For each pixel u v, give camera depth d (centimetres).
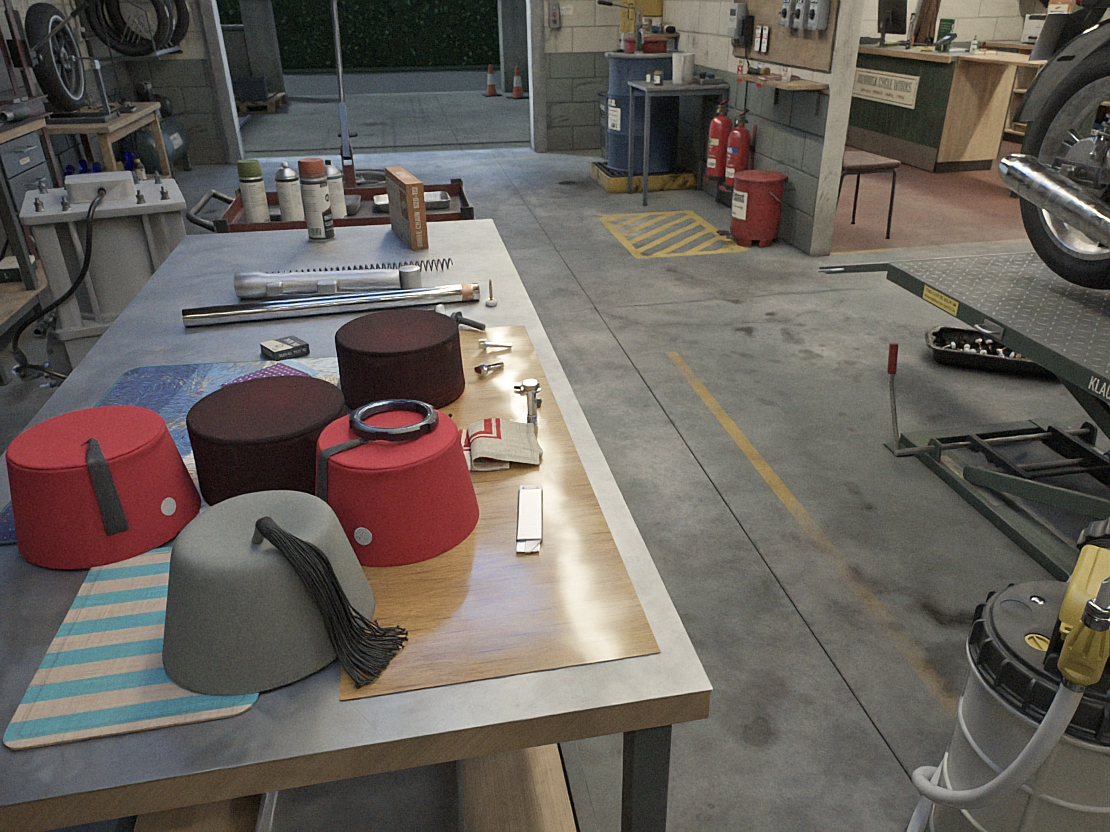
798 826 159.3
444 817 131.9
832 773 169.9
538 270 479.9
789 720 182.2
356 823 131.1
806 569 229.5
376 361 119.6
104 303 266.5
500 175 731.7
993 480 250.4
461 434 117.7
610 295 439.0
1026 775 109.1
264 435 96.3
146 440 92.8
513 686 75.4
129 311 166.3
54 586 89.0
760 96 547.4
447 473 92.0
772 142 536.4
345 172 452.5
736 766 171.5
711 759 173.1
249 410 102.2
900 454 271.5
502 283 180.6
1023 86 846.5
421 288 166.9
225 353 146.4
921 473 274.5
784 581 224.9
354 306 163.3
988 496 254.1
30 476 88.0
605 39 807.4
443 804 134.0
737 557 234.6
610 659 78.2
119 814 68.0
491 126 1001.1
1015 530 238.7
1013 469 256.8
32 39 478.6
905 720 182.0
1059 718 103.9
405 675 76.6
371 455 89.8
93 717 72.4
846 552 236.3
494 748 73.1
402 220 208.1
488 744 72.7
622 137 661.9
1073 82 233.5
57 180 482.7
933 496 262.0
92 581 89.1
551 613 84.0
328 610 76.2
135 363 142.7
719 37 606.2
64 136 587.6
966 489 258.6
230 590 71.9
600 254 508.1
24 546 92.1
